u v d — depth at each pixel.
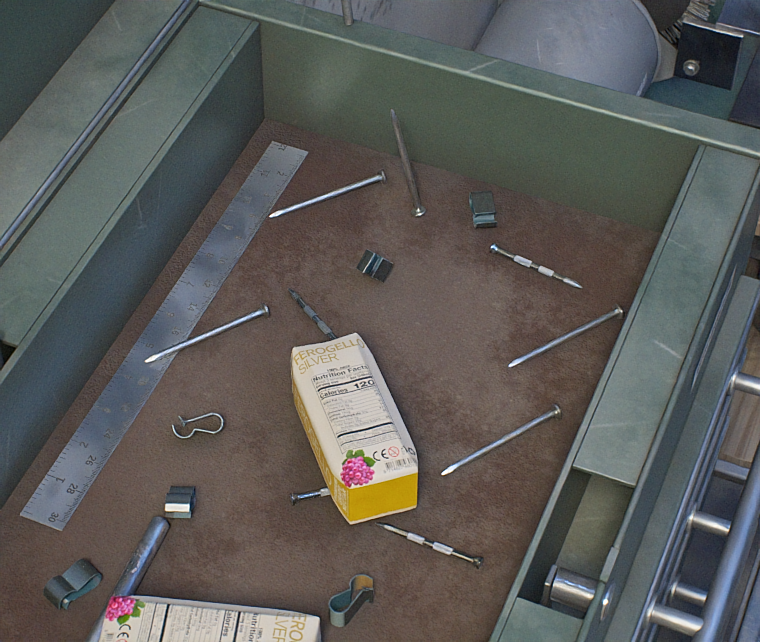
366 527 0.918
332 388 0.926
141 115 1.013
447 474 0.941
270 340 1.003
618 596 0.889
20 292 0.922
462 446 0.954
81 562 0.890
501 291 1.029
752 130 1.002
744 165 0.988
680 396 0.884
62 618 0.881
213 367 0.990
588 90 1.024
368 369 0.937
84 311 0.951
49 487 0.933
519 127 1.047
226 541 0.912
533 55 1.404
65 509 0.923
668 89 1.952
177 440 0.955
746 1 1.575
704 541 1.201
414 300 1.024
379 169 1.097
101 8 1.056
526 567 0.810
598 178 1.050
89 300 0.953
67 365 0.951
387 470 0.890
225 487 0.935
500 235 1.059
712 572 1.184
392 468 0.890
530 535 0.915
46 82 1.018
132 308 1.013
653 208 1.050
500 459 0.948
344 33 1.057
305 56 1.075
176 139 1.001
